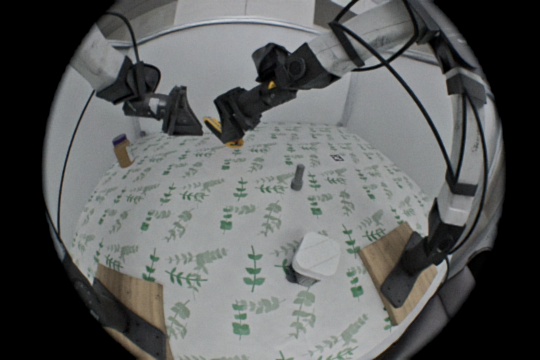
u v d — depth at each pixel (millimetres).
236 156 459
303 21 558
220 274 181
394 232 234
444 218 87
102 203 207
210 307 132
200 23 342
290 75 182
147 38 275
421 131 369
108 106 279
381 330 78
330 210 309
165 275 152
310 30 466
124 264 128
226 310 134
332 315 130
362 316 116
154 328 54
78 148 138
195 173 373
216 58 497
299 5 473
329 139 649
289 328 118
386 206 321
